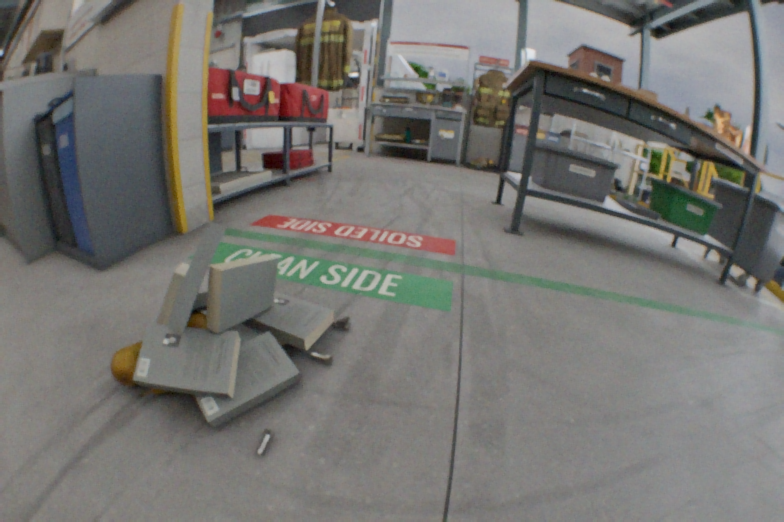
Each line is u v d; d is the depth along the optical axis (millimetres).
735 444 276
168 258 885
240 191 1508
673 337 662
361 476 354
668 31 2529
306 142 6333
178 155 949
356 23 3983
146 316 595
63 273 699
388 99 4098
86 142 573
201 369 395
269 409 439
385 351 600
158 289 708
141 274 769
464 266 1002
